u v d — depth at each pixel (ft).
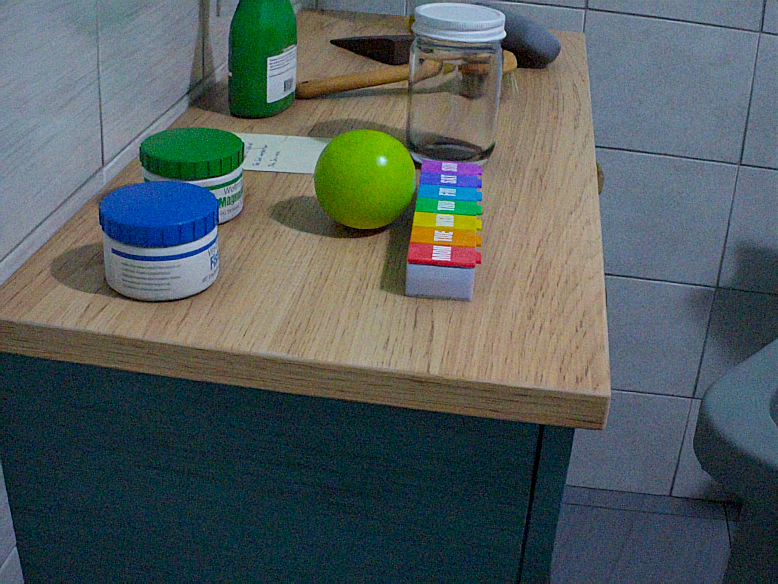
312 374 1.963
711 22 4.700
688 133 4.955
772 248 5.139
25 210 2.230
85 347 2.017
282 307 2.118
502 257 2.381
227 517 2.184
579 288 2.262
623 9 4.744
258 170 2.783
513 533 2.091
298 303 2.137
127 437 2.132
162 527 2.227
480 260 2.165
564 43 4.287
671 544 5.505
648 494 5.902
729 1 4.641
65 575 2.348
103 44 2.532
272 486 2.128
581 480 5.917
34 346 2.036
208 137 2.483
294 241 2.401
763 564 1.423
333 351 1.975
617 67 4.870
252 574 2.246
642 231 5.212
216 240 2.159
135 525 2.237
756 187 5.015
